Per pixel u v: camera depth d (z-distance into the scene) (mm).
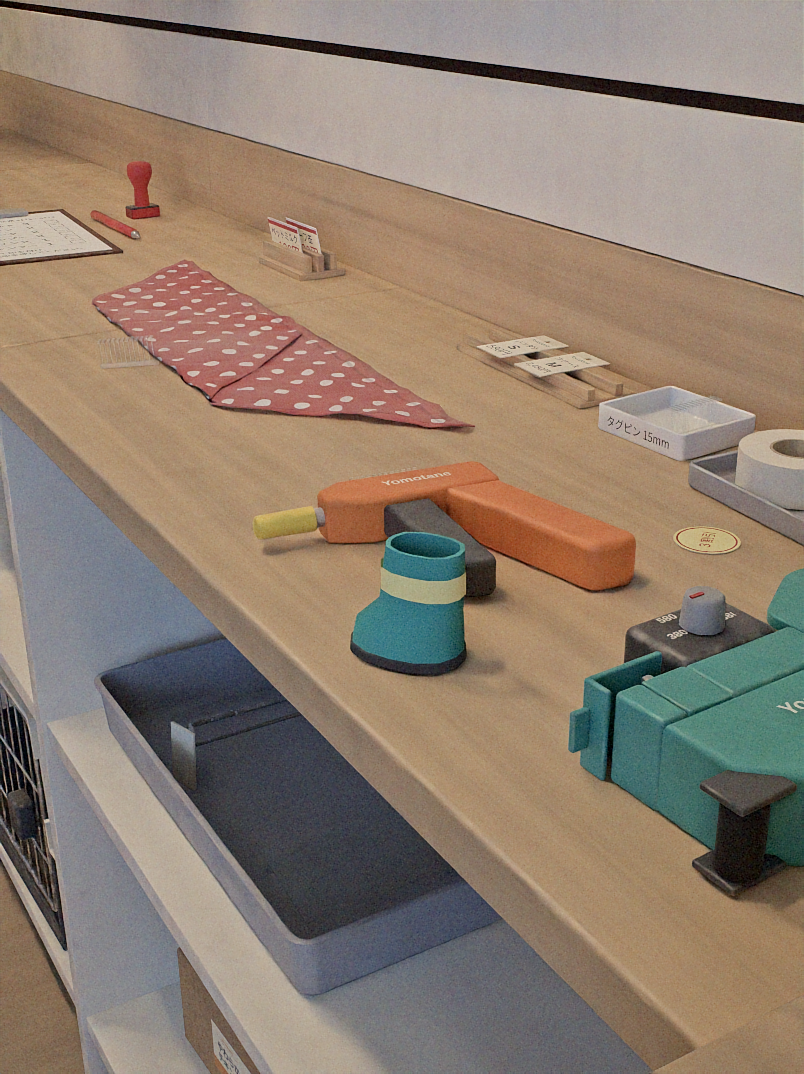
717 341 807
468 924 844
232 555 640
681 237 818
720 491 690
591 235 893
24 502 1010
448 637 531
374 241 1145
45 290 1121
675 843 436
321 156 1199
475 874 448
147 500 704
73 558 1047
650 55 807
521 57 917
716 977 380
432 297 1082
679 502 696
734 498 681
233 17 1294
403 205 1090
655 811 452
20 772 1514
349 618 581
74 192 1547
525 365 874
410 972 822
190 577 640
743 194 766
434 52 1008
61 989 1384
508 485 655
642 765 450
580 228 901
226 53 1326
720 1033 361
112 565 1066
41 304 1079
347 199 1170
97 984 1206
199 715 1090
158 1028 1199
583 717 462
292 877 902
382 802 979
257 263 1207
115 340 981
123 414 830
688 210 808
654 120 817
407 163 1075
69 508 1030
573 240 907
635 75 823
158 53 1478
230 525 673
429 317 1033
